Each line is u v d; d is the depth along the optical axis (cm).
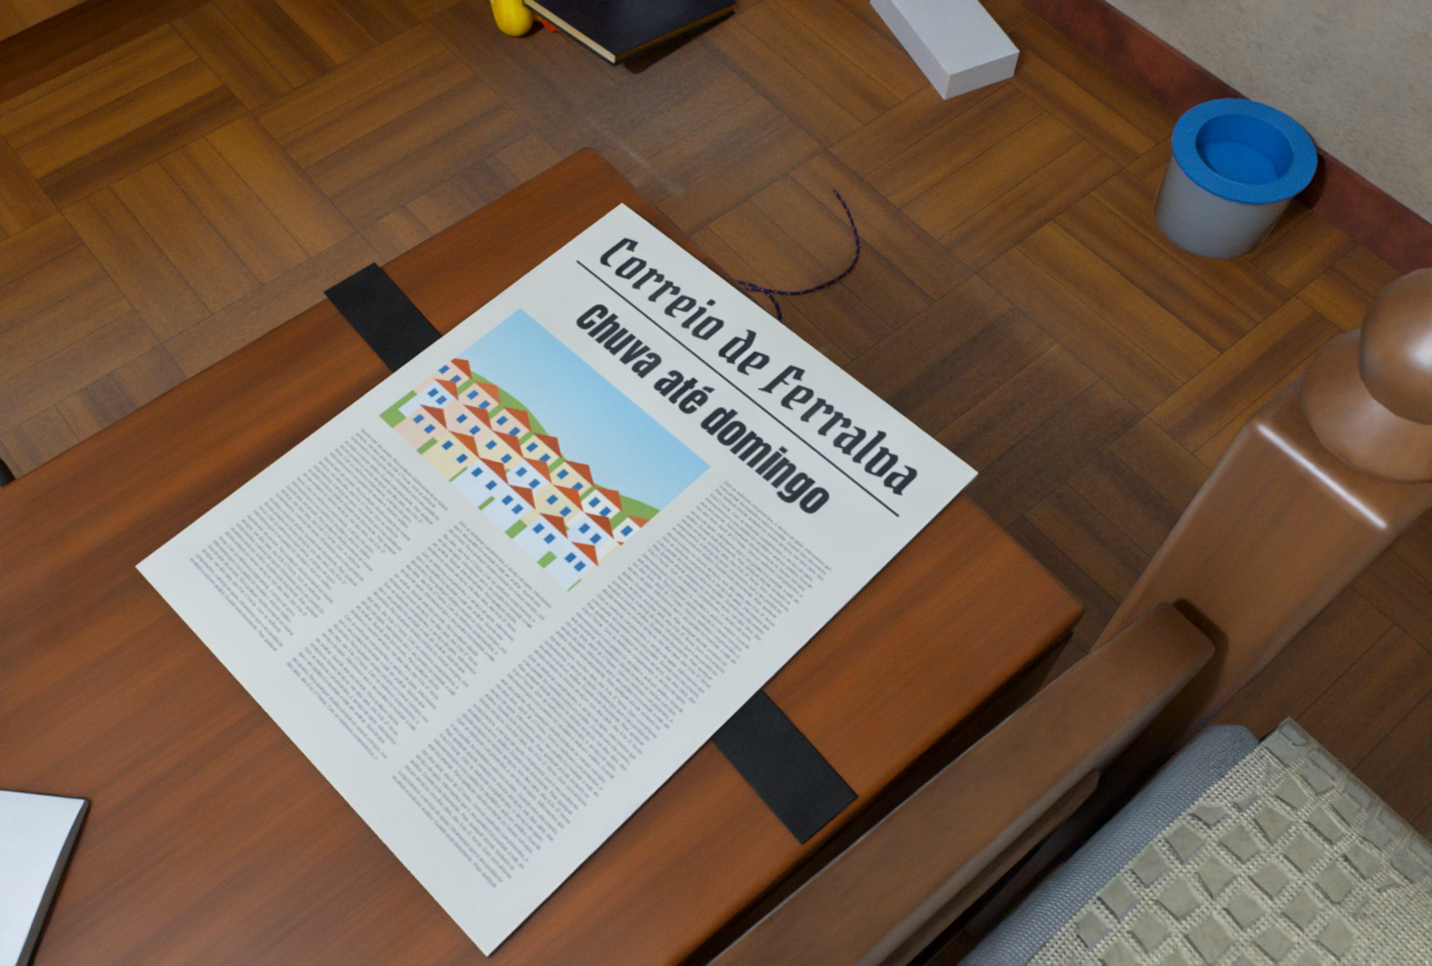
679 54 153.5
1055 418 127.6
